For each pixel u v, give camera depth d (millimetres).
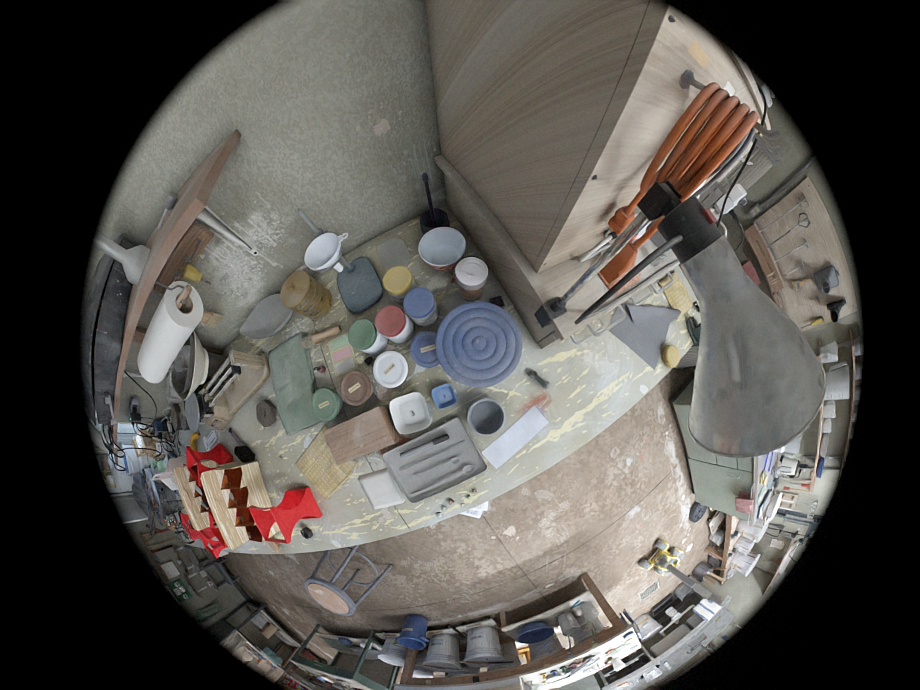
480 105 221
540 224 297
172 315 152
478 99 214
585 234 311
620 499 1275
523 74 128
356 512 475
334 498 481
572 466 1344
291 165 279
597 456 1353
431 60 200
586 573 1115
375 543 1210
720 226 807
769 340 56
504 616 987
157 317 130
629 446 1359
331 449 454
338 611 573
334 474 489
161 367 164
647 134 117
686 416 1182
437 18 96
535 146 204
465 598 1103
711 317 100
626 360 560
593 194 205
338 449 455
